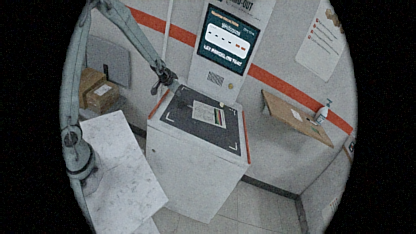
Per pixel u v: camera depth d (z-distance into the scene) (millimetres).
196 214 1082
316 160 1354
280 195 1696
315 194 1414
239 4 779
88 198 426
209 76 1012
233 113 1032
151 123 697
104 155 563
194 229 1124
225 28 846
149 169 607
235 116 1013
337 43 835
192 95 995
